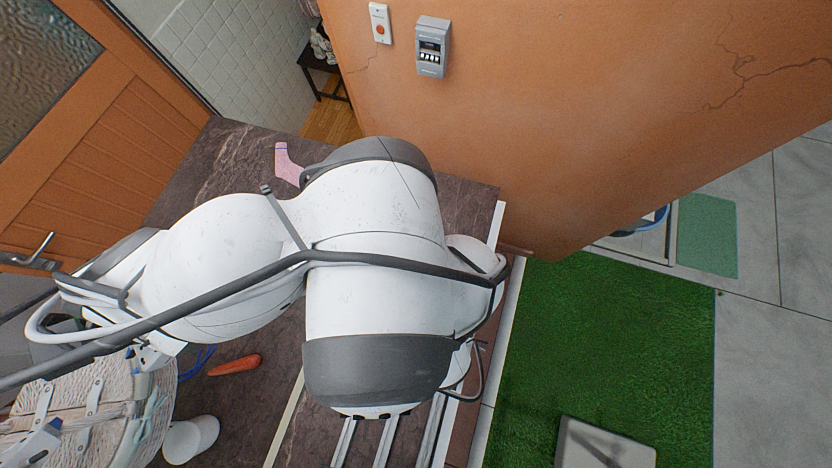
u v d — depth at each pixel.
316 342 0.168
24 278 1.482
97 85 0.965
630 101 0.647
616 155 0.807
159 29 1.122
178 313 0.153
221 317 0.187
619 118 0.695
